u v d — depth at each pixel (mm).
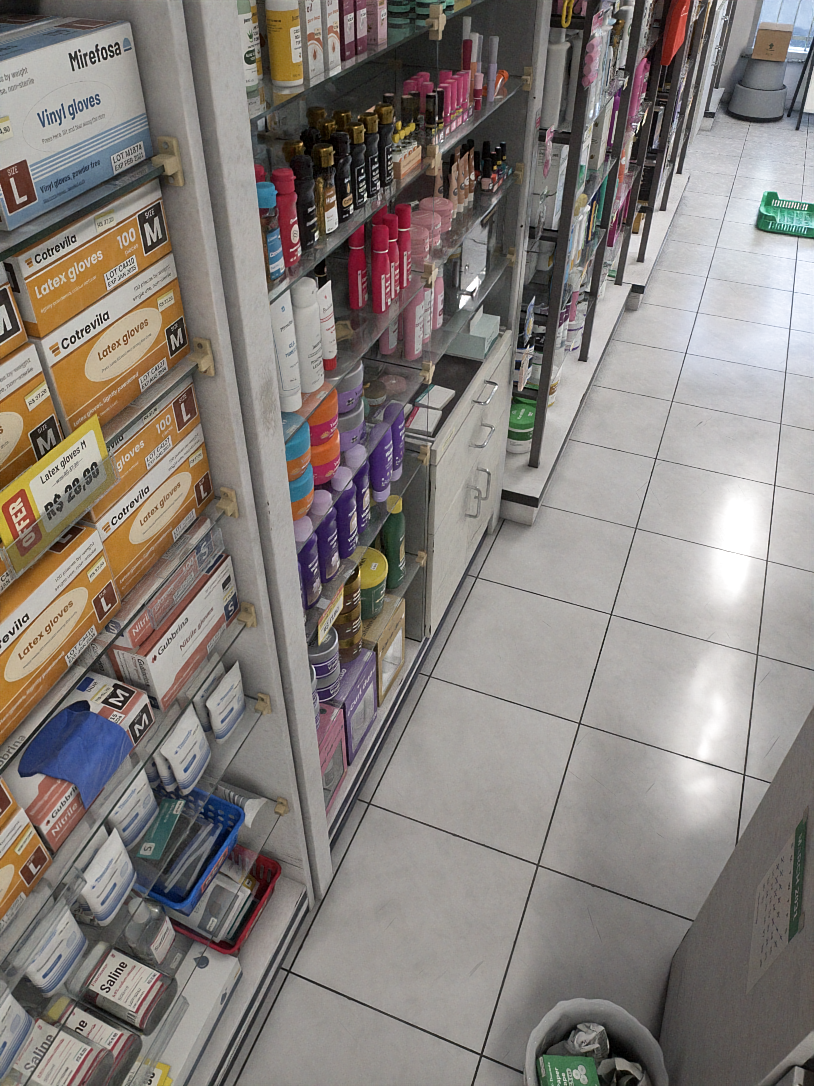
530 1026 1586
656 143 3648
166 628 980
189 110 719
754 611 2404
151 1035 1397
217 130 747
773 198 4754
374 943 1704
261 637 1175
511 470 2690
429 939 1710
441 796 1958
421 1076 1522
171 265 808
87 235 692
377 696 1977
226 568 1074
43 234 661
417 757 2038
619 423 3125
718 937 1302
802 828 999
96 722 934
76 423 740
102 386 759
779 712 2137
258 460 995
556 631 2346
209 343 865
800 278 4088
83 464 722
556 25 1892
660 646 2305
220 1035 1465
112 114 682
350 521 1471
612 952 1690
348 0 993
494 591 2464
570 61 2145
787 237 4476
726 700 2166
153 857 1286
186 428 916
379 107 1188
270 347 941
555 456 2748
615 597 2446
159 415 862
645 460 2951
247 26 875
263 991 1584
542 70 1801
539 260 2592
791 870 995
